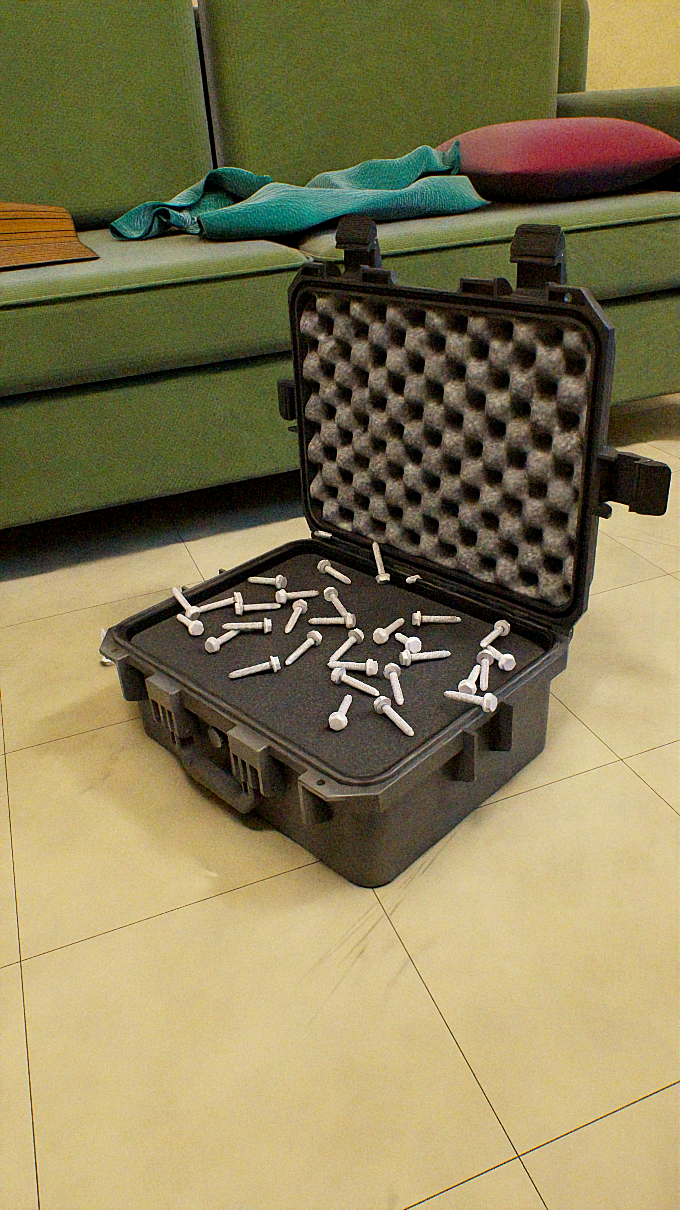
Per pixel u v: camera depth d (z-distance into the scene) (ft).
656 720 3.225
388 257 4.218
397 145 5.604
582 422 2.635
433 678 2.861
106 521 5.155
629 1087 2.061
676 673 3.469
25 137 4.872
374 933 2.489
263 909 2.591
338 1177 1.933
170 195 5.263
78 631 4.070
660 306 4.973
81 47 4.784
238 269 4.006
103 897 2.672
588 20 6.150
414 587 3.361
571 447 2.708
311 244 4.364
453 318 2.892
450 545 3.297
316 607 3.313
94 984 2.406
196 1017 2.297
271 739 2.577
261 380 4.331
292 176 5.459
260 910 2.588
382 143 5.566
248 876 2.706
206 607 3.321
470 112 5.677
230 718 2.691
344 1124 2.032
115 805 3.025
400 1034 2.217
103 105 4.937
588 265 4.606
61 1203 1.925
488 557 3.112
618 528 4.617
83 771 3.194
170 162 5.183
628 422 6.021
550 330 2.670
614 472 2.709
